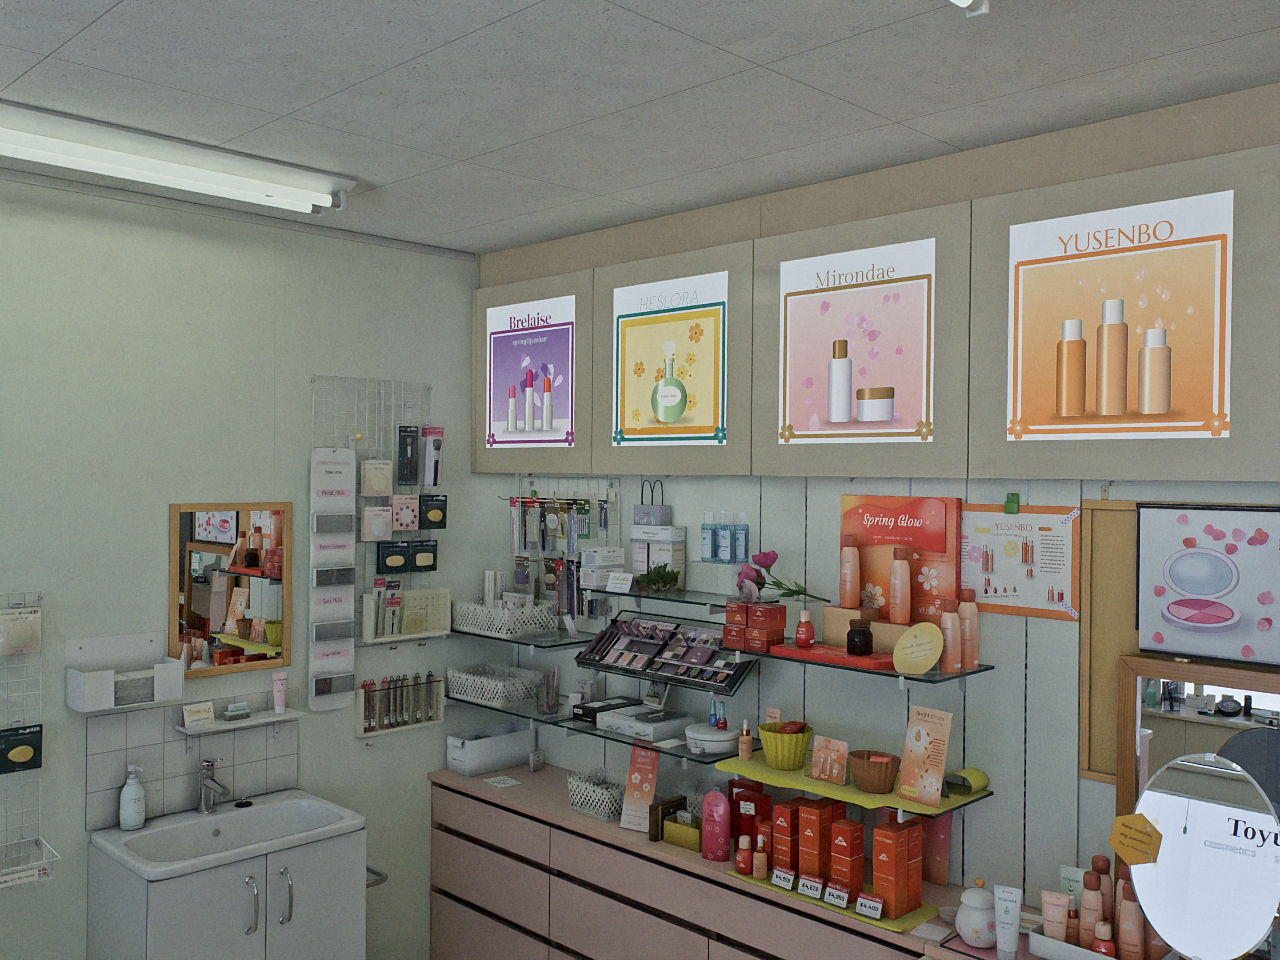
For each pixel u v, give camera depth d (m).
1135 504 2.437
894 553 2.755
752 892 2.736
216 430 3.191
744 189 2.918
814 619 3.043
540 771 3.734
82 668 2.942
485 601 3.810
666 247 3.213
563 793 3.482
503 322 3.705
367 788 3.555
